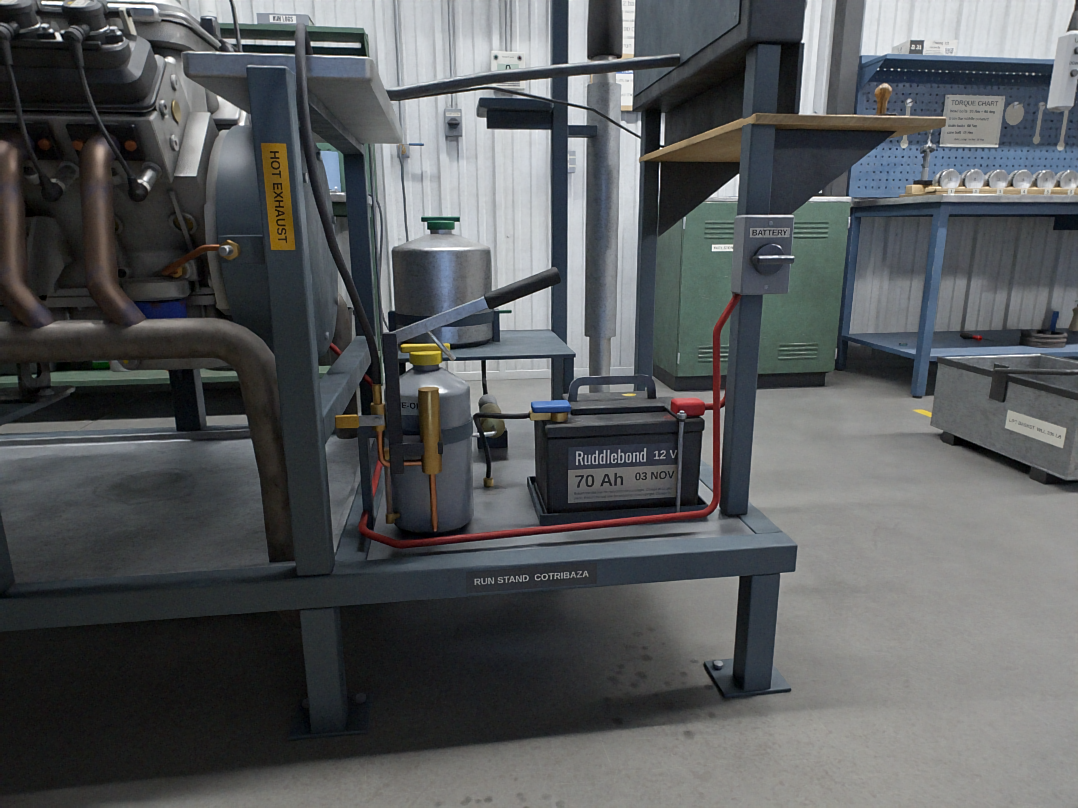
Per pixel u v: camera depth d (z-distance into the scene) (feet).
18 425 9.207
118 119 3.212
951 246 12.578
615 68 4.244
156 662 4.141
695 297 10.529
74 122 3.197
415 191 11.051
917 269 12.568
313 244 4.078
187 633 4.438
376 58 10.492
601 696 3.827
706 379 11.083
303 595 3.327
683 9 4.188
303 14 9.607
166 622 4.563
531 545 3.662
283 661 4.146
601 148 5.881
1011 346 11.142
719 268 10.474
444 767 3.325
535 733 3.547
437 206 11.153
